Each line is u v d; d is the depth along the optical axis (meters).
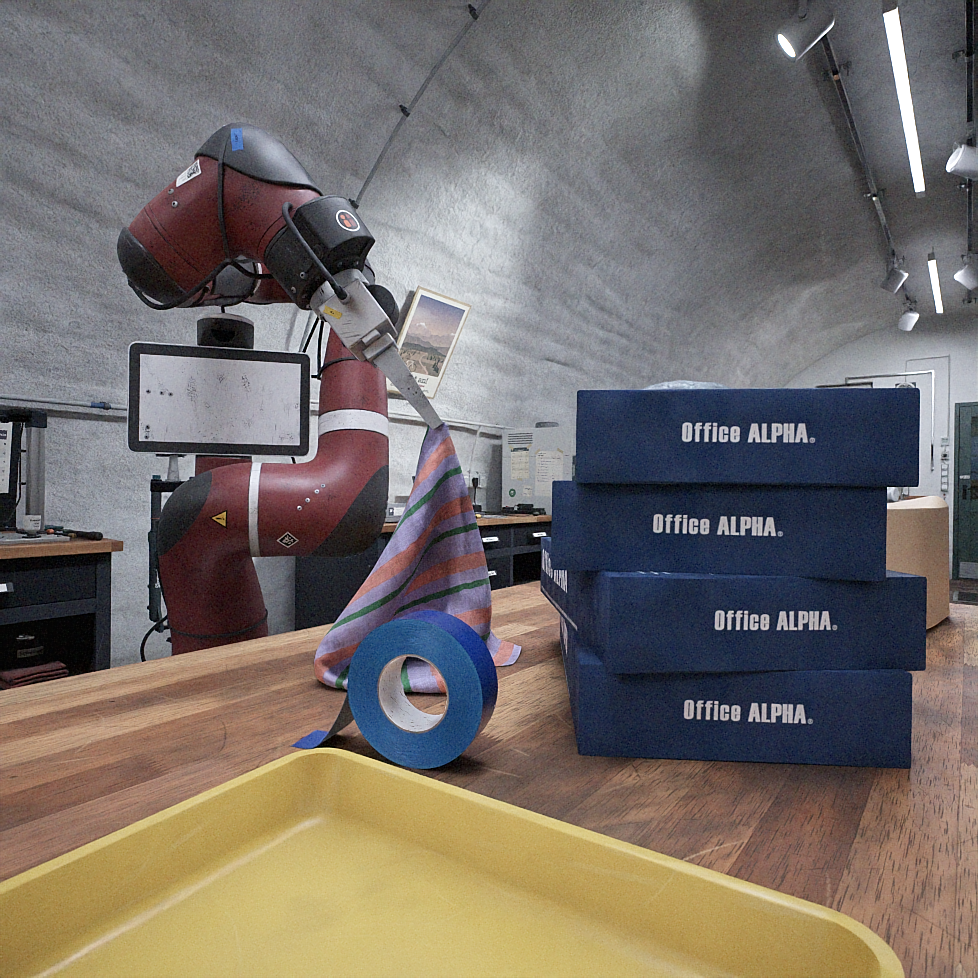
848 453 0.386
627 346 4.984
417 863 0.281
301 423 0.954
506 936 0.237
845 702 0.393
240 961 0.222
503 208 3.172
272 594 3.091
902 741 0.391
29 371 2.158
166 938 0.233
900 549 0.745
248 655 0.628
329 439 0.901
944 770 0.388
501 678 0.565
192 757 0.393
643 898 0.233
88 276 2.172
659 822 0.325
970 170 3.297
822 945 0.202
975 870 0.285
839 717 0.394
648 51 2.681
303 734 0.433
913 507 0.813
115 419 2.419
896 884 0.274
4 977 0.206
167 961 0.222
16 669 1.720
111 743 0.412
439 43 2.326
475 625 0.607
